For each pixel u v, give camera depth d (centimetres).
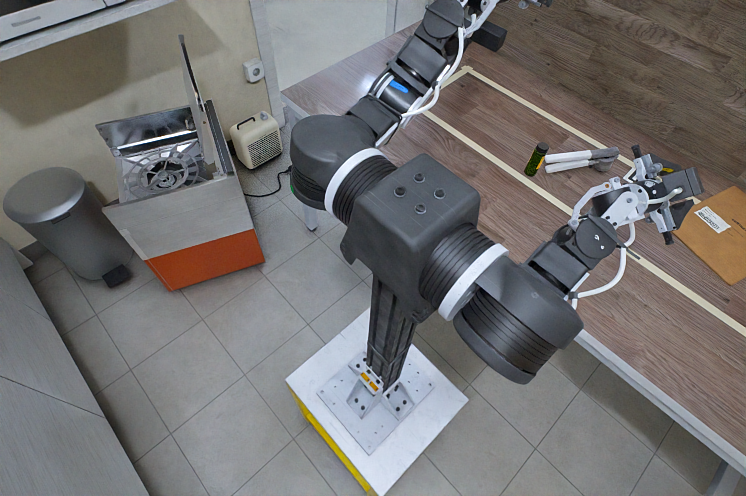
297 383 107.3
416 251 40.9
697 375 85.9
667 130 122.1
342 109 127.8
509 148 121.2
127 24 146.6
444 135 123.2
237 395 150.7
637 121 126.8
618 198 62.7
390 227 41.6
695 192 61.7
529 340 39.1
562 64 133.6
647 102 121.7
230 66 185.4
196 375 154.0
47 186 145.0
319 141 50.1
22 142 147.2
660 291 96.7
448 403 106.1
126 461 121.7
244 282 176.1
